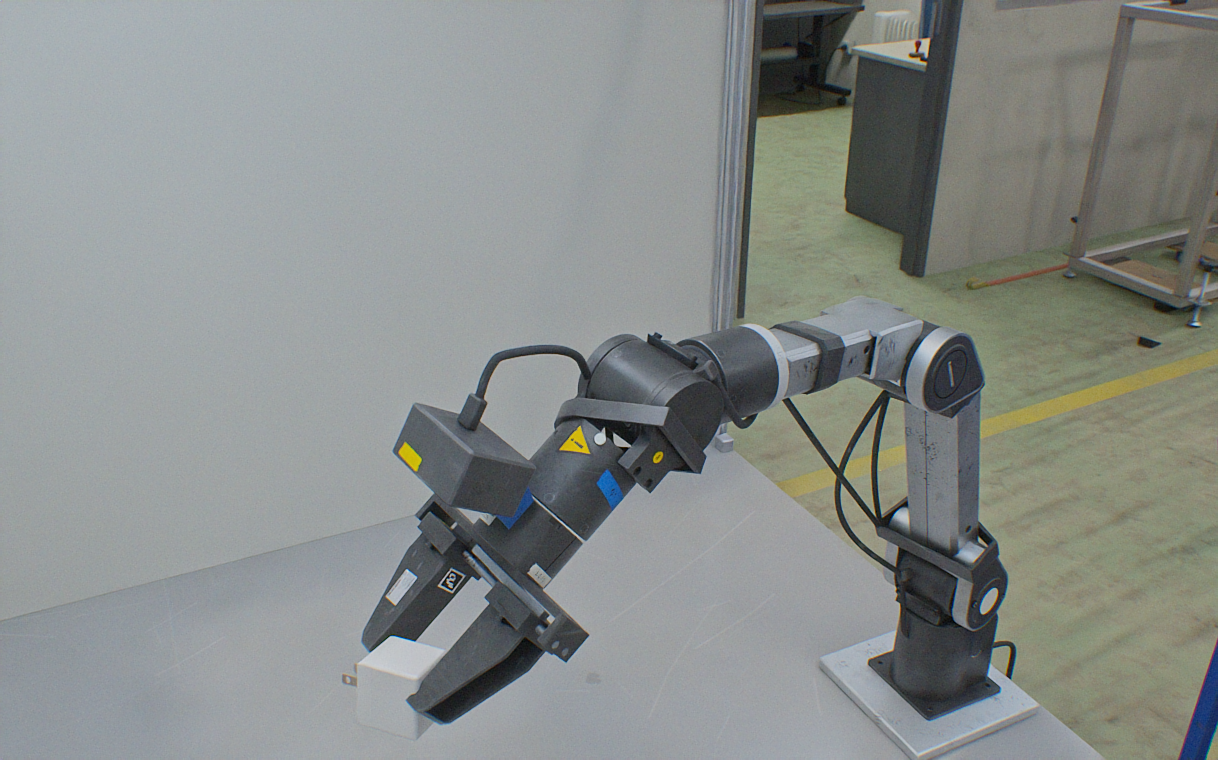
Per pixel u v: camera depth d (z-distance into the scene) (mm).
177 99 1035
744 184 3844
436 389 1288
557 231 1272
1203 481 3056
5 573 1152
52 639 1144
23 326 1058
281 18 1046
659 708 1051
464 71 1145
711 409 653
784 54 7031
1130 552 2760
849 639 1139
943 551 959
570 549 643
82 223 1043
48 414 1103
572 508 633
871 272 4489
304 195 1125
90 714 1047
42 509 1141
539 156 1223
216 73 1040
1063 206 4677
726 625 1160
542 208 1251
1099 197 4763
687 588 1216
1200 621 2521
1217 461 3152
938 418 874
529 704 1057
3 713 1049
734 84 1271
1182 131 4843
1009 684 1060
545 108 1202
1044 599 2595
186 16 1009
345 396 1240
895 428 3331
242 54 1044
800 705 1054
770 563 1257
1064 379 3620
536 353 620
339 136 1116
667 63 1244
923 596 1001
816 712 1046
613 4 1187
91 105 1005
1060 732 1022
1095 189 4191
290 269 1151
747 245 3951
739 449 3222
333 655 1120
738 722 1035
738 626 1158
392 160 1151
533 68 1177
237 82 1052
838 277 4441
